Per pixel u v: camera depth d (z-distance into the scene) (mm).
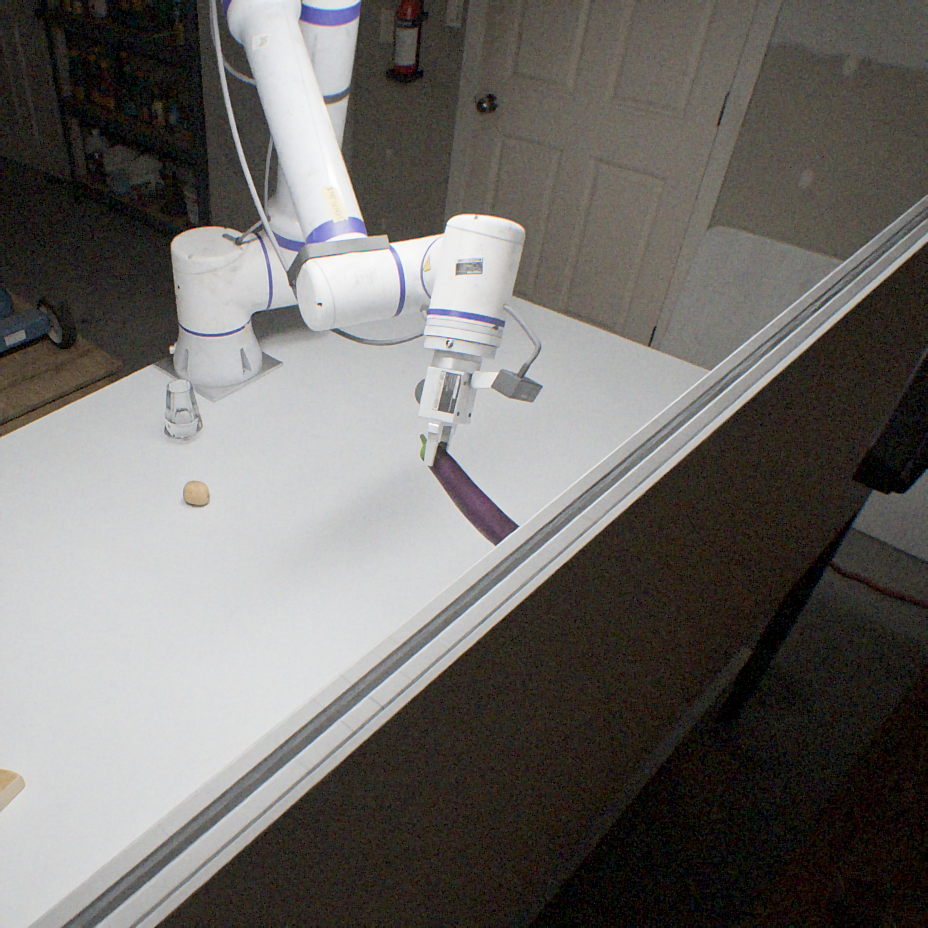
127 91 4291
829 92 2424
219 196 4030
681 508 603
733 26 2521
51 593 1445
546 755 695
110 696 1285
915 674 2377
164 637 1367
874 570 2672
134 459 1710
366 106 3647
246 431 1769
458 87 3282
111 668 1324
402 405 1823
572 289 3333
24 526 1572
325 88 1471
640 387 1848
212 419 1804
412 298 1190
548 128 3092
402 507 1582
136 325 3927
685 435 559
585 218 3163
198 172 4029
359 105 3672
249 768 386
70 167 4866
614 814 1841
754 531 870
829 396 792
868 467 608
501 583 466
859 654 2433
